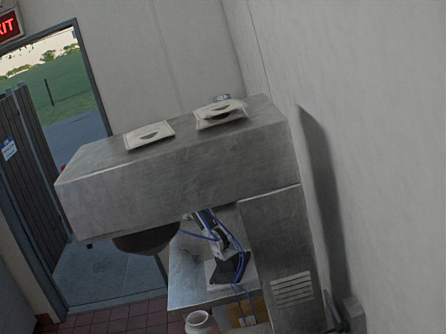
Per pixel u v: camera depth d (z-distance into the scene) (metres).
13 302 2.775
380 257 0.707
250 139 0.851
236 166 0.869
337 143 0.812
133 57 2.481
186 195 0.883
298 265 0.969
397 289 0.643
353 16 0.523
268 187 0.892
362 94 0.589
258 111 0.935
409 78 0.421
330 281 1.326
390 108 0.500
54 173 4.524
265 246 0.942
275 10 1.006
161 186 0.872
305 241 0.947
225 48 2.508
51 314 3.115
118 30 2.413
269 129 0.847
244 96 2.623
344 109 0.701
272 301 1.001
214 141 0.847
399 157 0.515
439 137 0.390
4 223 2.798
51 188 4.336
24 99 4.128
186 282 1.777
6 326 2.556
